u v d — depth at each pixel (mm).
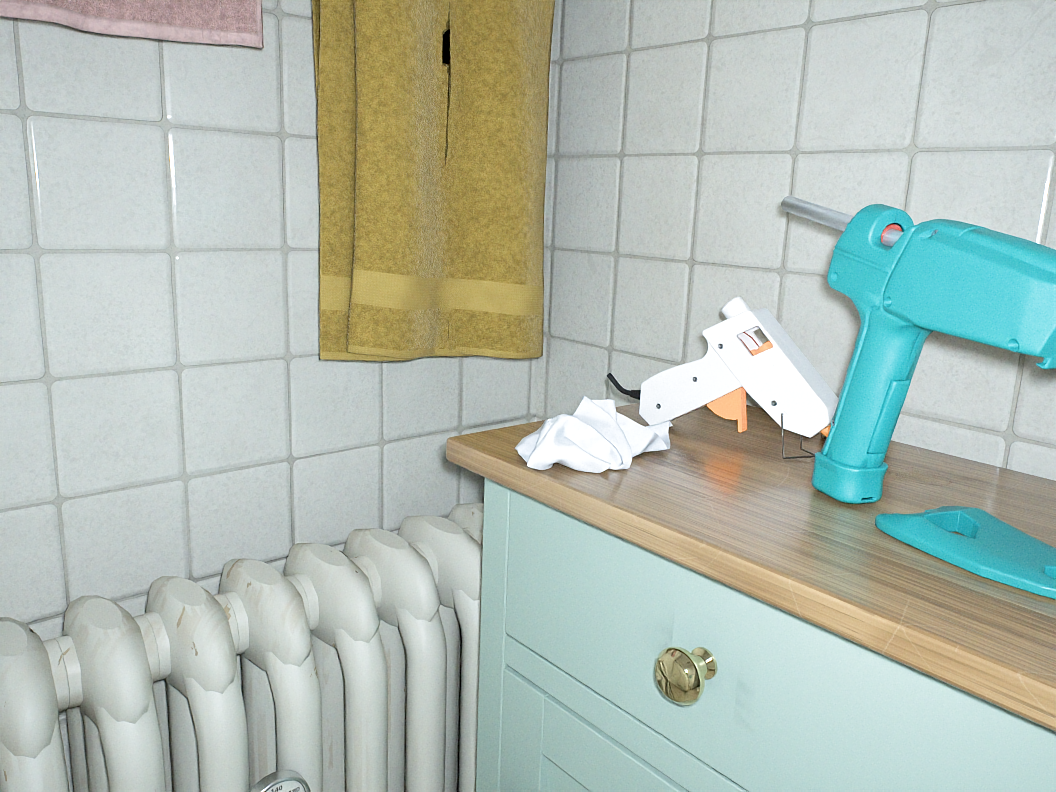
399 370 932
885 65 686
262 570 728
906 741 418
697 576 510
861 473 527
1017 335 402
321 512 903
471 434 664
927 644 375
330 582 731
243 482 838
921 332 488
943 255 443
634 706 566
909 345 491
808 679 458
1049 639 375
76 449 732
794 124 754
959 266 433
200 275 771
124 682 596
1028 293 395
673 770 548
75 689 617
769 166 778
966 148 645
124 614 650
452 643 860
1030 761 374
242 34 667
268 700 734
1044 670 349
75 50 673
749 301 812
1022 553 445
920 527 472
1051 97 598
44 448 715
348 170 756
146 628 657
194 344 780
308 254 836
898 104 681
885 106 689
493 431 675
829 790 456
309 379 863
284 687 678
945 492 569
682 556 481
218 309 788
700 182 840
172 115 729
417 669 760
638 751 571
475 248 850
